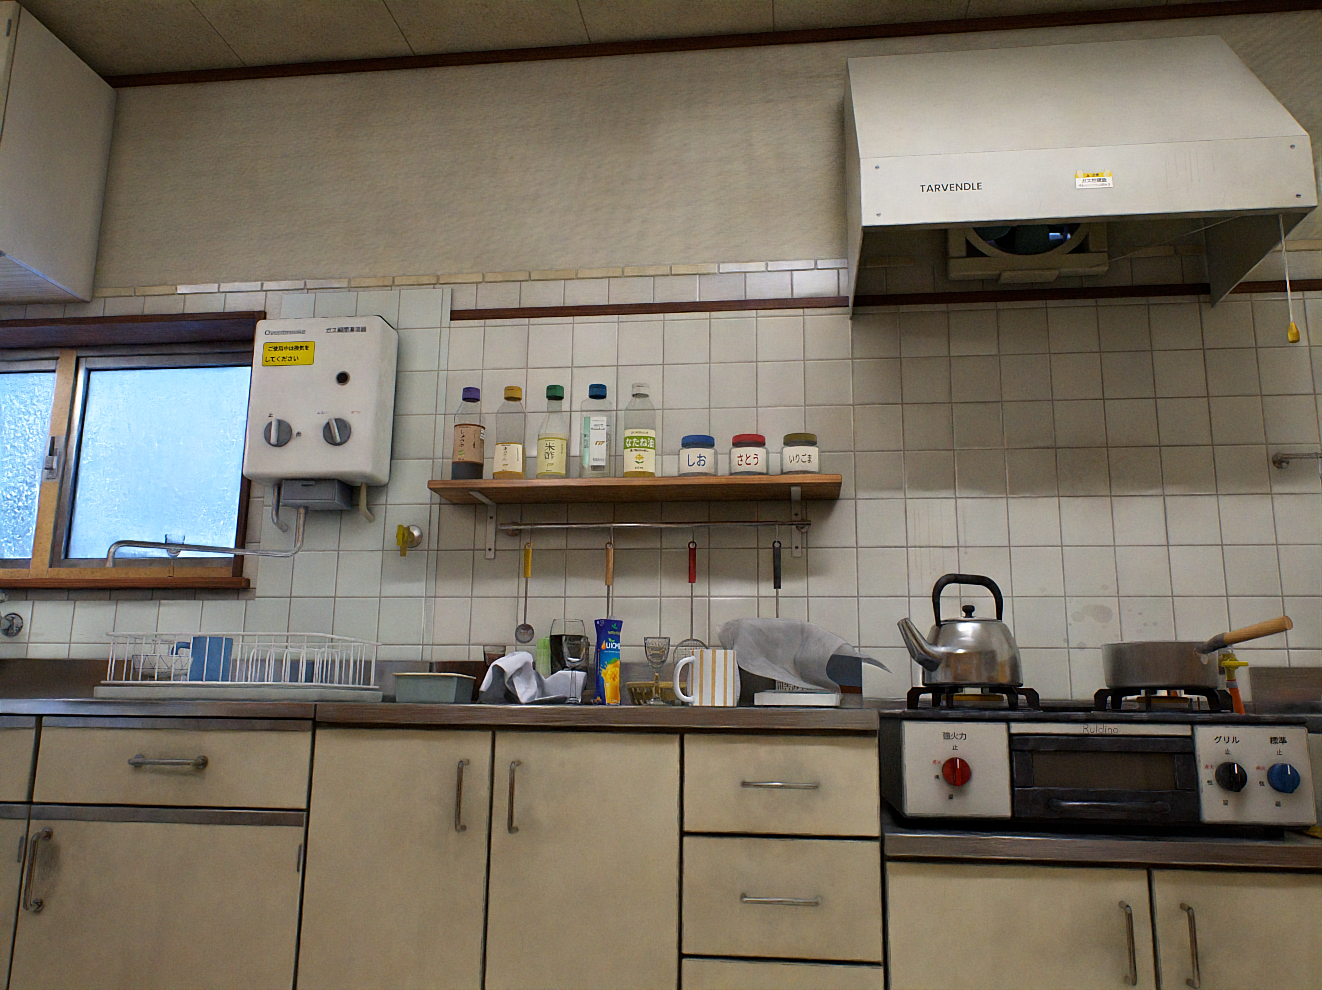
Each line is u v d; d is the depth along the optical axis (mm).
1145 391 2298
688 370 2437
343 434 2347
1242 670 2161
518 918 1688
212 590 2481
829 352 2404
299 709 1790
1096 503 2264
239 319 2605
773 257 2473
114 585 2482
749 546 2338
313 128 2698
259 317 2595
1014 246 2510
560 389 2348
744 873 1659
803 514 2337
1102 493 2266
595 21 2547
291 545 2470
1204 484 2244
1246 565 2201
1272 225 2017
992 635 1850
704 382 2427
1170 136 1924
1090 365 2324
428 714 1759
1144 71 2156
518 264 2551
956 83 2199
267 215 2664
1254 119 1944
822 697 1750
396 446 2487
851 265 2291
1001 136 1989
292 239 2641
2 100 2385
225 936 1741
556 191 2577
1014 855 1604
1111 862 1616
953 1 2460
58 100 2565
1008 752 1684
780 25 2554
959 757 1688
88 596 2517
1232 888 1569
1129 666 1820
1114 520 2252
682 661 1789
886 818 1860
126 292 2665
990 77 2206
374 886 1726
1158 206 1883
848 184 2367
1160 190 1889
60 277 2563
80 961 1763
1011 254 2353
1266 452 2241
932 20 2529
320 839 1752
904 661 2247
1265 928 1553
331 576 2442
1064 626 2221
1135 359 2315
